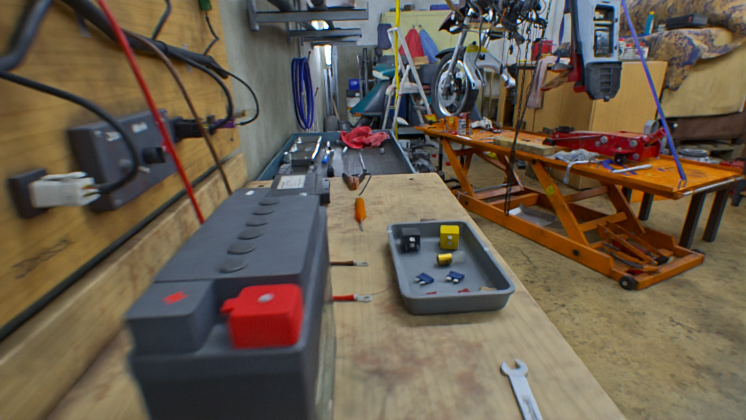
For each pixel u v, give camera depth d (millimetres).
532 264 2293
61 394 333
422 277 488
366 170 1263
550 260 2331
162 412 178
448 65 3541
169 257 534
